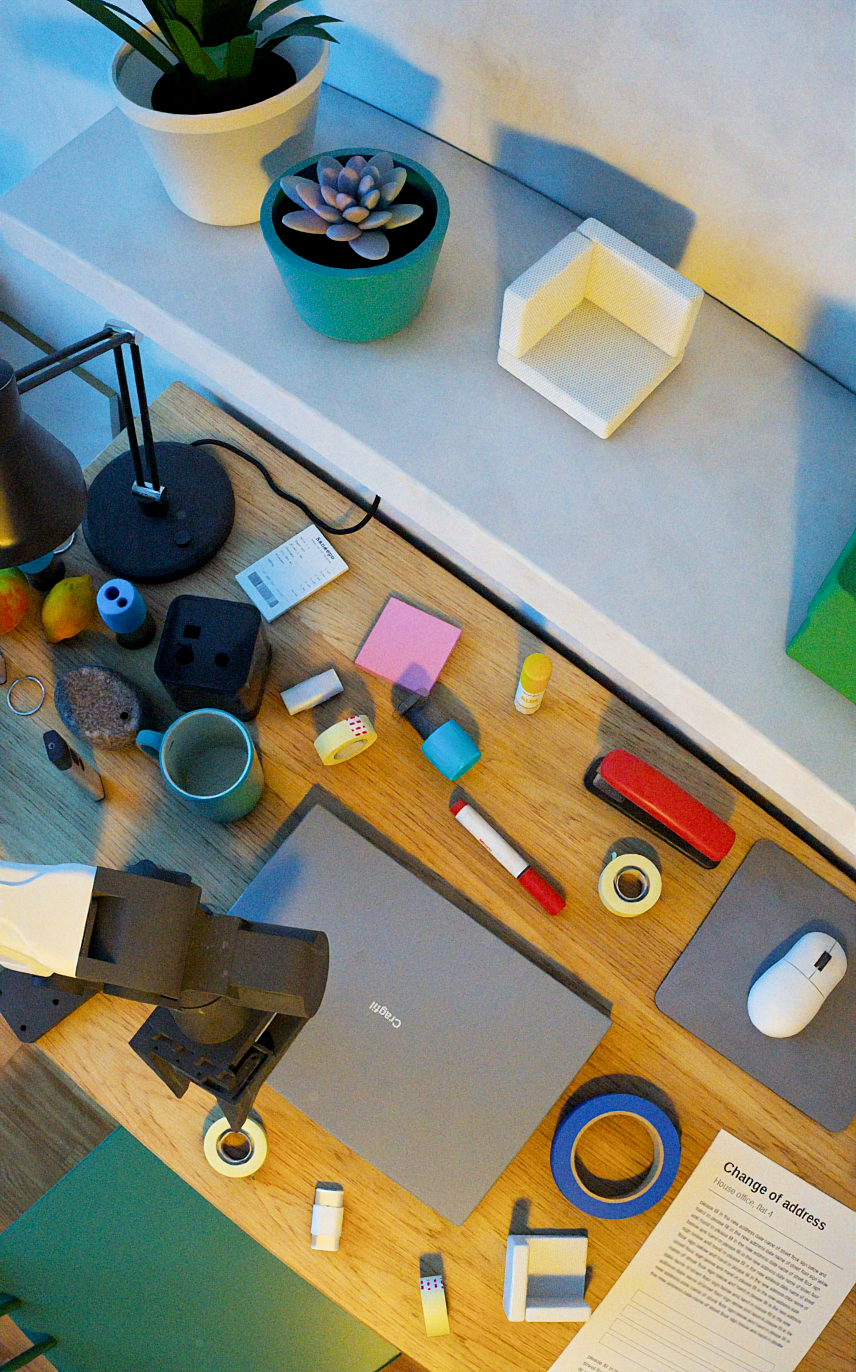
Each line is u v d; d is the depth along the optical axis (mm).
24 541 746
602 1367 853
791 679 489
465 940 955
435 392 536
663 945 974
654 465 523
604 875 975
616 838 1005
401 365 541
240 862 1001
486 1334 868
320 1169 917
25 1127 1627
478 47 509
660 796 957
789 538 511
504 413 532
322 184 485
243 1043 762
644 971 967
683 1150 916
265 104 474
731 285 541
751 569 506
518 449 526
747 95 425
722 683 488
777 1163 909
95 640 1069
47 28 741
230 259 565
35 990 955
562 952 974
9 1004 951
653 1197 881
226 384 576
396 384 538
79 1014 959
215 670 966
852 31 353
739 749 504
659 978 965
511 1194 908
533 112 528
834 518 514
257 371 542
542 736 1035
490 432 529
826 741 479
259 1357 1118
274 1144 924
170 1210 1174
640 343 529
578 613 511
